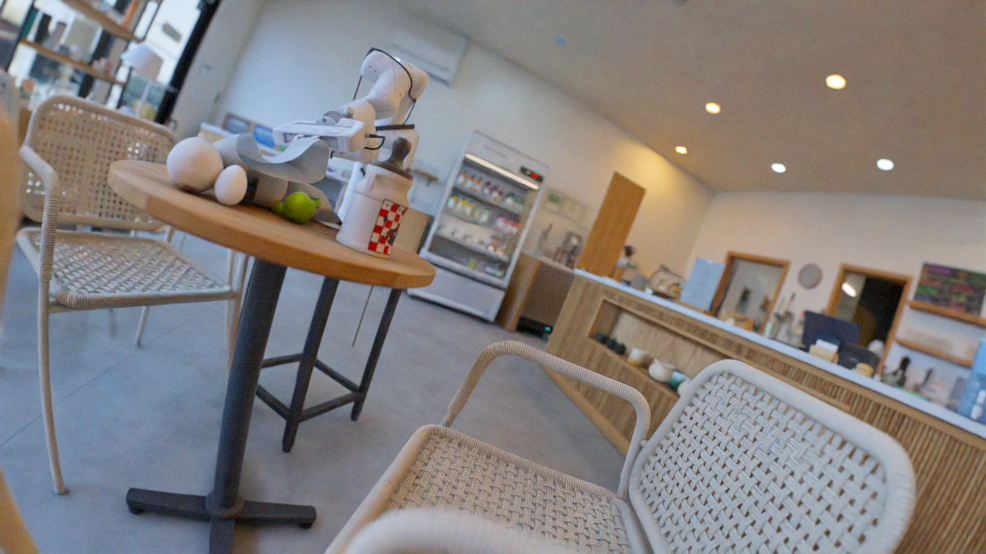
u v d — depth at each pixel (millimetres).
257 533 695
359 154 824
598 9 2736
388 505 468
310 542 748
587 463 1755
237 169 437
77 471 528
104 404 747
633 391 717
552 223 4859
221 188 424
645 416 716
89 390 749
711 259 5262
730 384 603
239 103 3471
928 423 771
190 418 916
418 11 3731
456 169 3680
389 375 1873
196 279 874
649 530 544
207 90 3081
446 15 3655
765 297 5913
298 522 760
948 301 2225
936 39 1266
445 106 4170
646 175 5139
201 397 1029
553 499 635
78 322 953
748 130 3477
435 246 4326
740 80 2790
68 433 588
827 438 358
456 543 196
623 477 729
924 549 632
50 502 420
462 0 3277
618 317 2809
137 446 708
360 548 204
